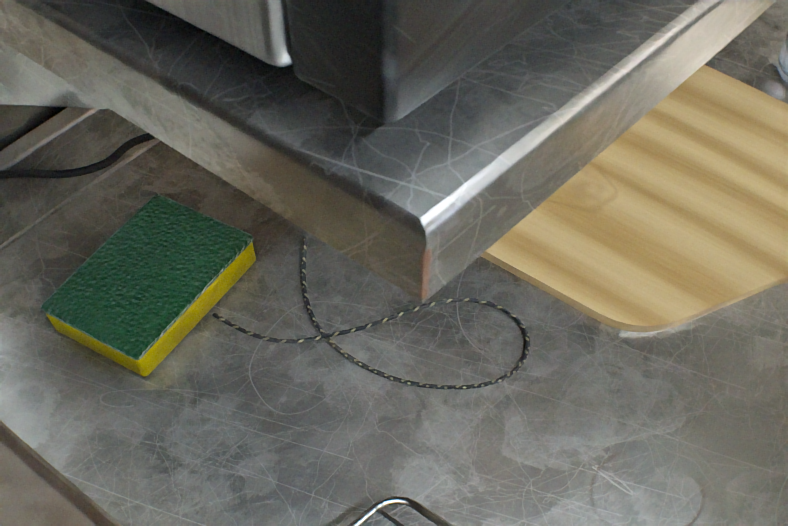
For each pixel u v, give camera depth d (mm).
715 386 677
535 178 251
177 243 703
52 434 654
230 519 620
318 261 741
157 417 664
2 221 730
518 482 636
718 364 688
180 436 655
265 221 763
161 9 267
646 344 698
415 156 234
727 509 621
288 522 620
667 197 766
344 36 203
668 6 269
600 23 264
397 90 210
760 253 732
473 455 648
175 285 682
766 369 684
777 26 909
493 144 236
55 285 728
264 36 223
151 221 715
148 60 255
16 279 731
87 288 680
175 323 676
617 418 663
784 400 669
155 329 661
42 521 614
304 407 669
